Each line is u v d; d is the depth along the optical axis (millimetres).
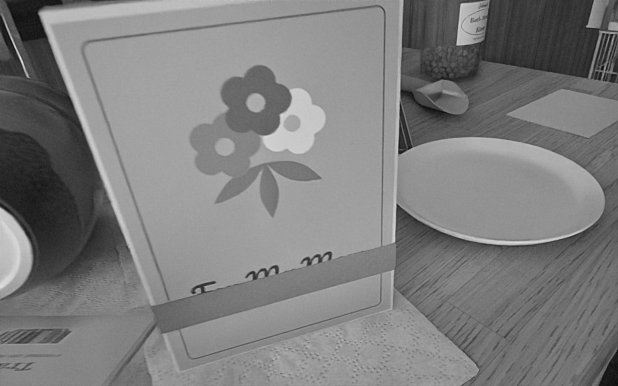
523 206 313
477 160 379
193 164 165
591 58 1737
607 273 260
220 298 201
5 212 215
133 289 272
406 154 383
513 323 232
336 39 158
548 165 361
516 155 381
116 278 283
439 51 619
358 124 178
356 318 238
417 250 290
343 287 223
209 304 201
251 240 190
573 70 1659
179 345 208
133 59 141
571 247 282
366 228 208
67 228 246
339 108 172
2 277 234
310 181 185
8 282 235
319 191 189
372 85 172
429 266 275
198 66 148
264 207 184
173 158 161
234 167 171
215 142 163
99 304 263
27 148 230
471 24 545
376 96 175
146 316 244
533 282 257
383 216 207
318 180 186
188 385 211
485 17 555
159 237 176
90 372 183
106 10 132
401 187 347
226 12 142
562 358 212
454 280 263
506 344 221
